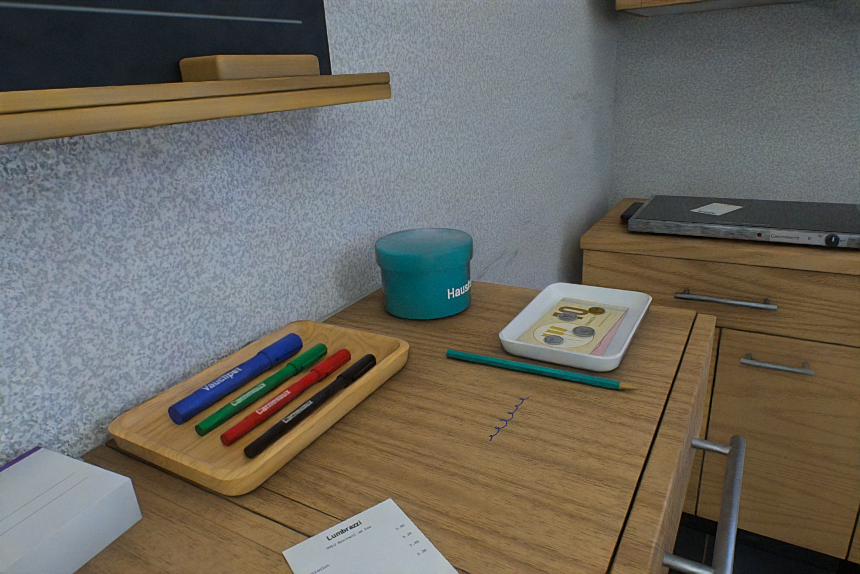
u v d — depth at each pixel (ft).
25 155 1.174
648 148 5.274
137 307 1.434
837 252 3.648
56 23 1.147
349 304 2.160
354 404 1.453
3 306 1.176
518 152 3.460
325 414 1.344
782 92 4.622
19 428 1.233
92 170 1.294
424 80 2.445
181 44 1.390
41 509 1.039
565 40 3.924
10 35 1.082
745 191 4.995
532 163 3.689
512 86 3.253
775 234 3.815
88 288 1.322
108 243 1.348
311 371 1.561
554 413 1.401
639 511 1.086
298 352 1.755
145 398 1.487
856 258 3.524
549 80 3.758
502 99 3.159
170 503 1.179
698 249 3.939
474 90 2.856
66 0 1.157
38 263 1.222
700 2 3.928
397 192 2.379
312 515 1.121
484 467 1.226
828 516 4.130
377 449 1.308
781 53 4.539
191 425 1.410
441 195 2.707
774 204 4.422
